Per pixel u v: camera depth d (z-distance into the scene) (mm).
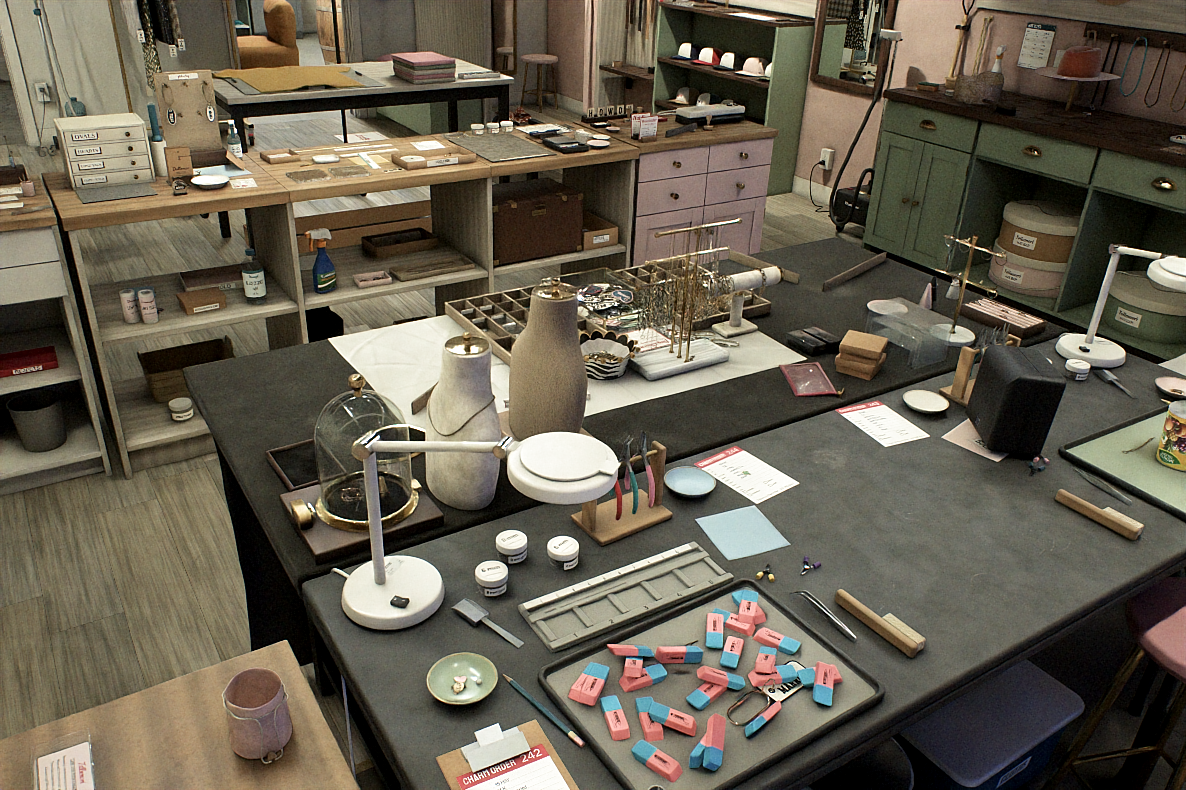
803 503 1532
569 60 8462
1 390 2858
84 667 2375
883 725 1132
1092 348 2056
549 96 8884
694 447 1678
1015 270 4593
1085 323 4297
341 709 2281
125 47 6934
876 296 2355
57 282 2787
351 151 3463
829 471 1621
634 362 1930
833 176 6122
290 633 2295
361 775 2114
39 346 3122
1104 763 2214
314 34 12505
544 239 3644
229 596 2628
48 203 2795
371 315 4381
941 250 4836
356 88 4647
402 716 1111
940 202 4785
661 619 1261
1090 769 2197
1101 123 4274
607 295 2265
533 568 1362
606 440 1690
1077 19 4553
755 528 1465
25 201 2805
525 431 1543
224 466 2014
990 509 1534
